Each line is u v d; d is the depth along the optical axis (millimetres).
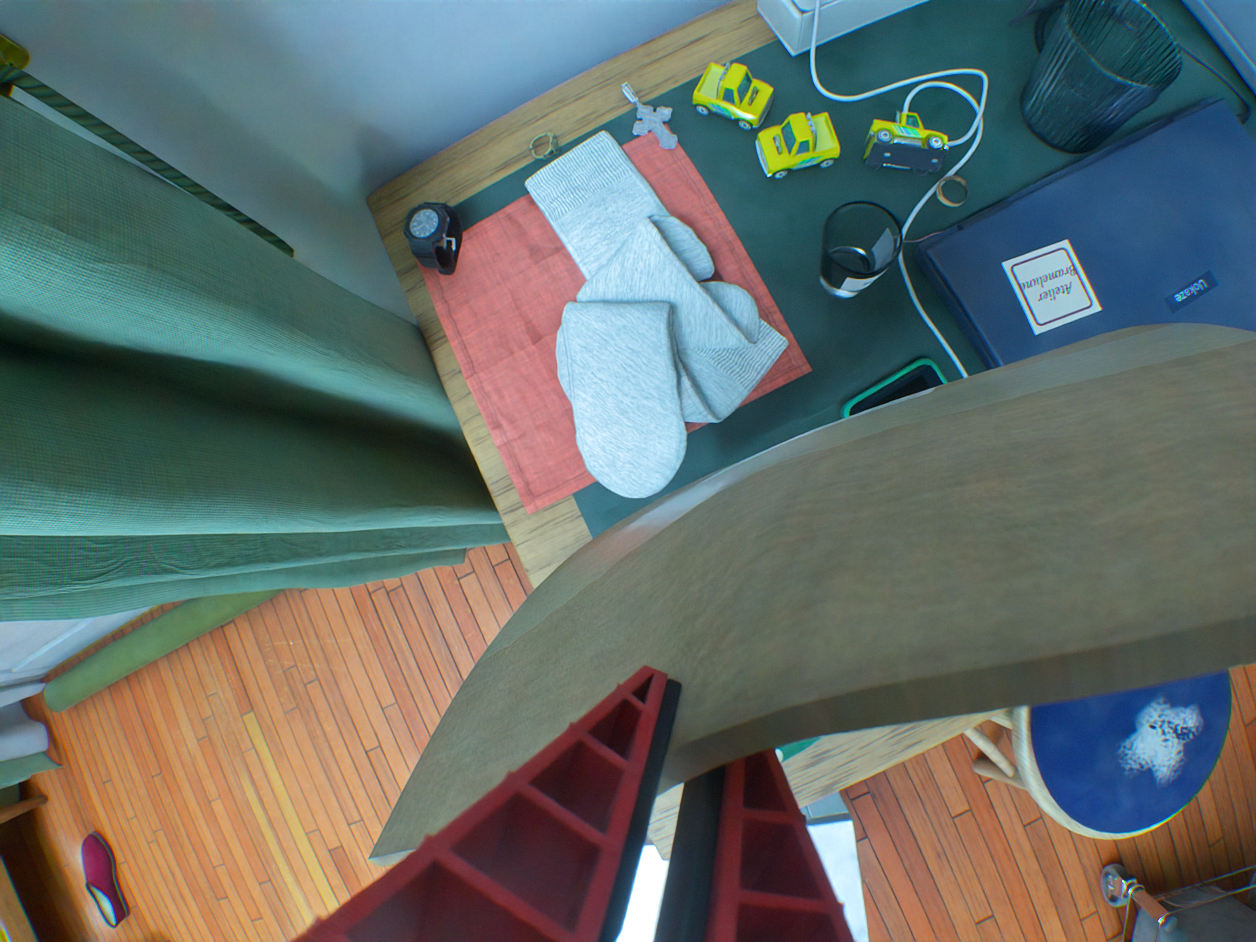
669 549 115
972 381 130
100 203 183
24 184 151
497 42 404
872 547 57
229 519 292
